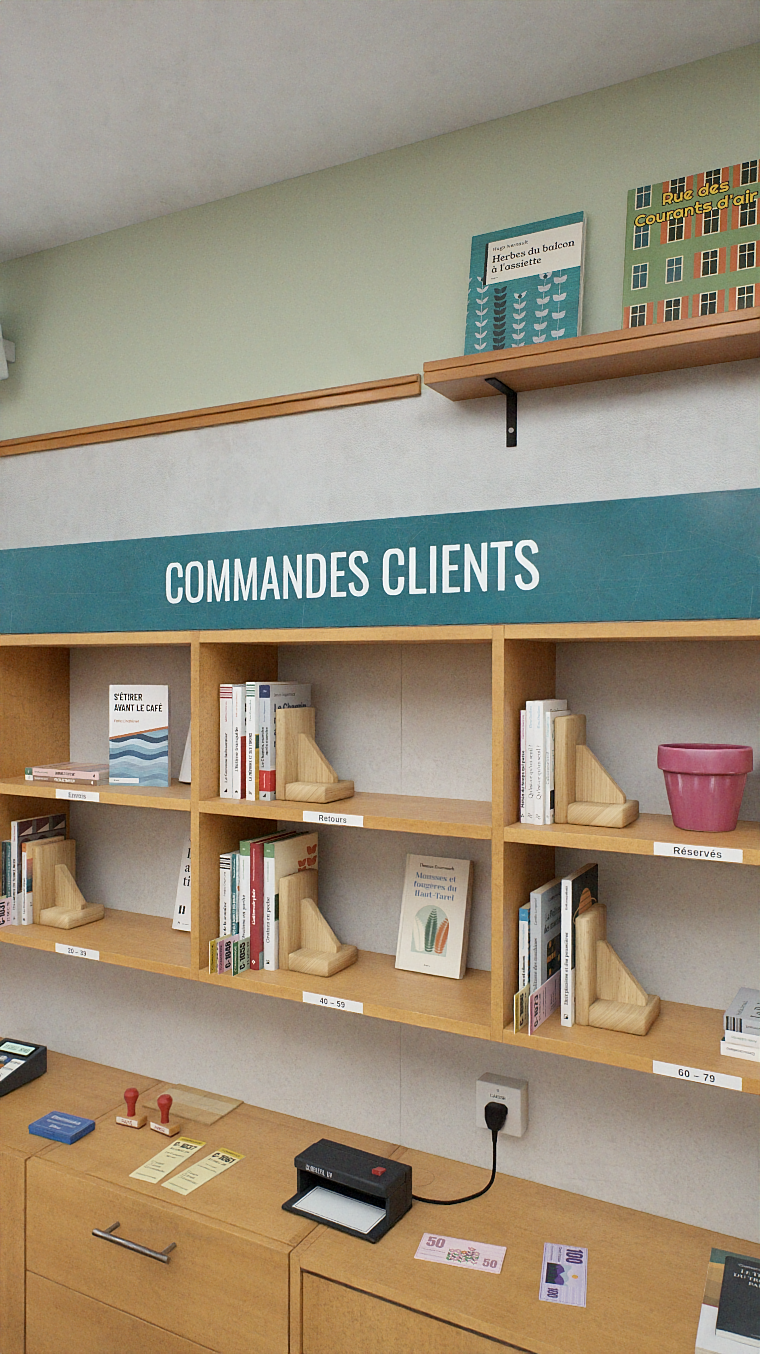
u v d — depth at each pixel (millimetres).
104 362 2252
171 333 2154
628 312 1617
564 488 1721
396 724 1871
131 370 2212
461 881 1761
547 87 1683
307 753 1805
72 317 2300
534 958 1524
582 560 1425
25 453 2375
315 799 1744
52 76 1656
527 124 1750
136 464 2207
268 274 2026
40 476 2356
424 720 1842
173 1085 2139
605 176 1682
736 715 1569
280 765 1780
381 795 1855
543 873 1662
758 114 1561
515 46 1573
